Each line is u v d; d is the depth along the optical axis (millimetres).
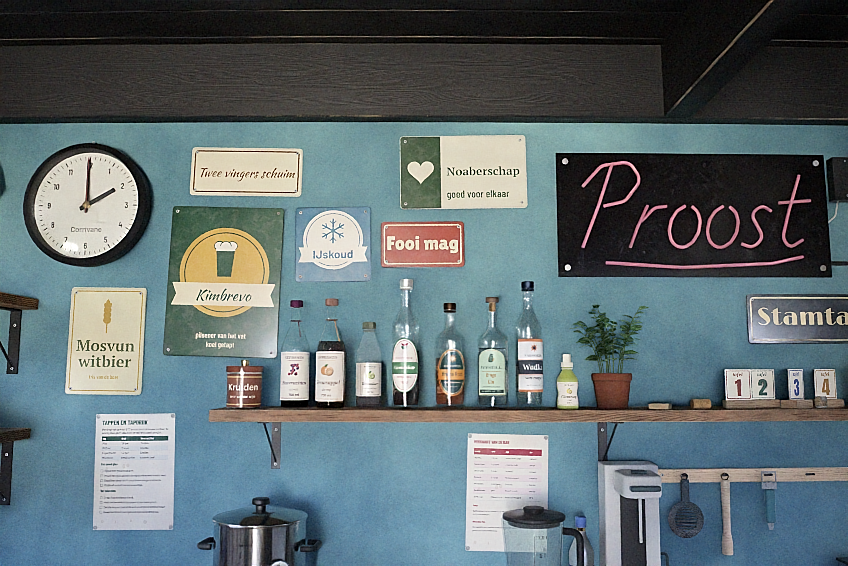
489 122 1978
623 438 1874
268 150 1960
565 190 1934
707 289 1923
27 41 1931
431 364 1896
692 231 1922
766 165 1945
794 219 1927
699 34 1671
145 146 1966
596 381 1781
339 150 1967
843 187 1923
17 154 1963
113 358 1889
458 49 1951
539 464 1864
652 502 1720
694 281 1926
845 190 1922
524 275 1926
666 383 1892
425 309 1914
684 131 1977
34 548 1834
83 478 1856
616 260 1911
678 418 1684
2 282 1919
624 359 1772
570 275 1906
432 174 1953
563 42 1952
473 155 1960
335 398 1734
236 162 1956
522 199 1946
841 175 1927
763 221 1926
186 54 1947
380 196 1951
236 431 1873
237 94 1933
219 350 1893
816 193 1936
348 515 1848
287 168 1954
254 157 1957
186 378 1889
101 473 1857
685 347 1904
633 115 1930
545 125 1978
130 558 1832
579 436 1874
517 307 1915
